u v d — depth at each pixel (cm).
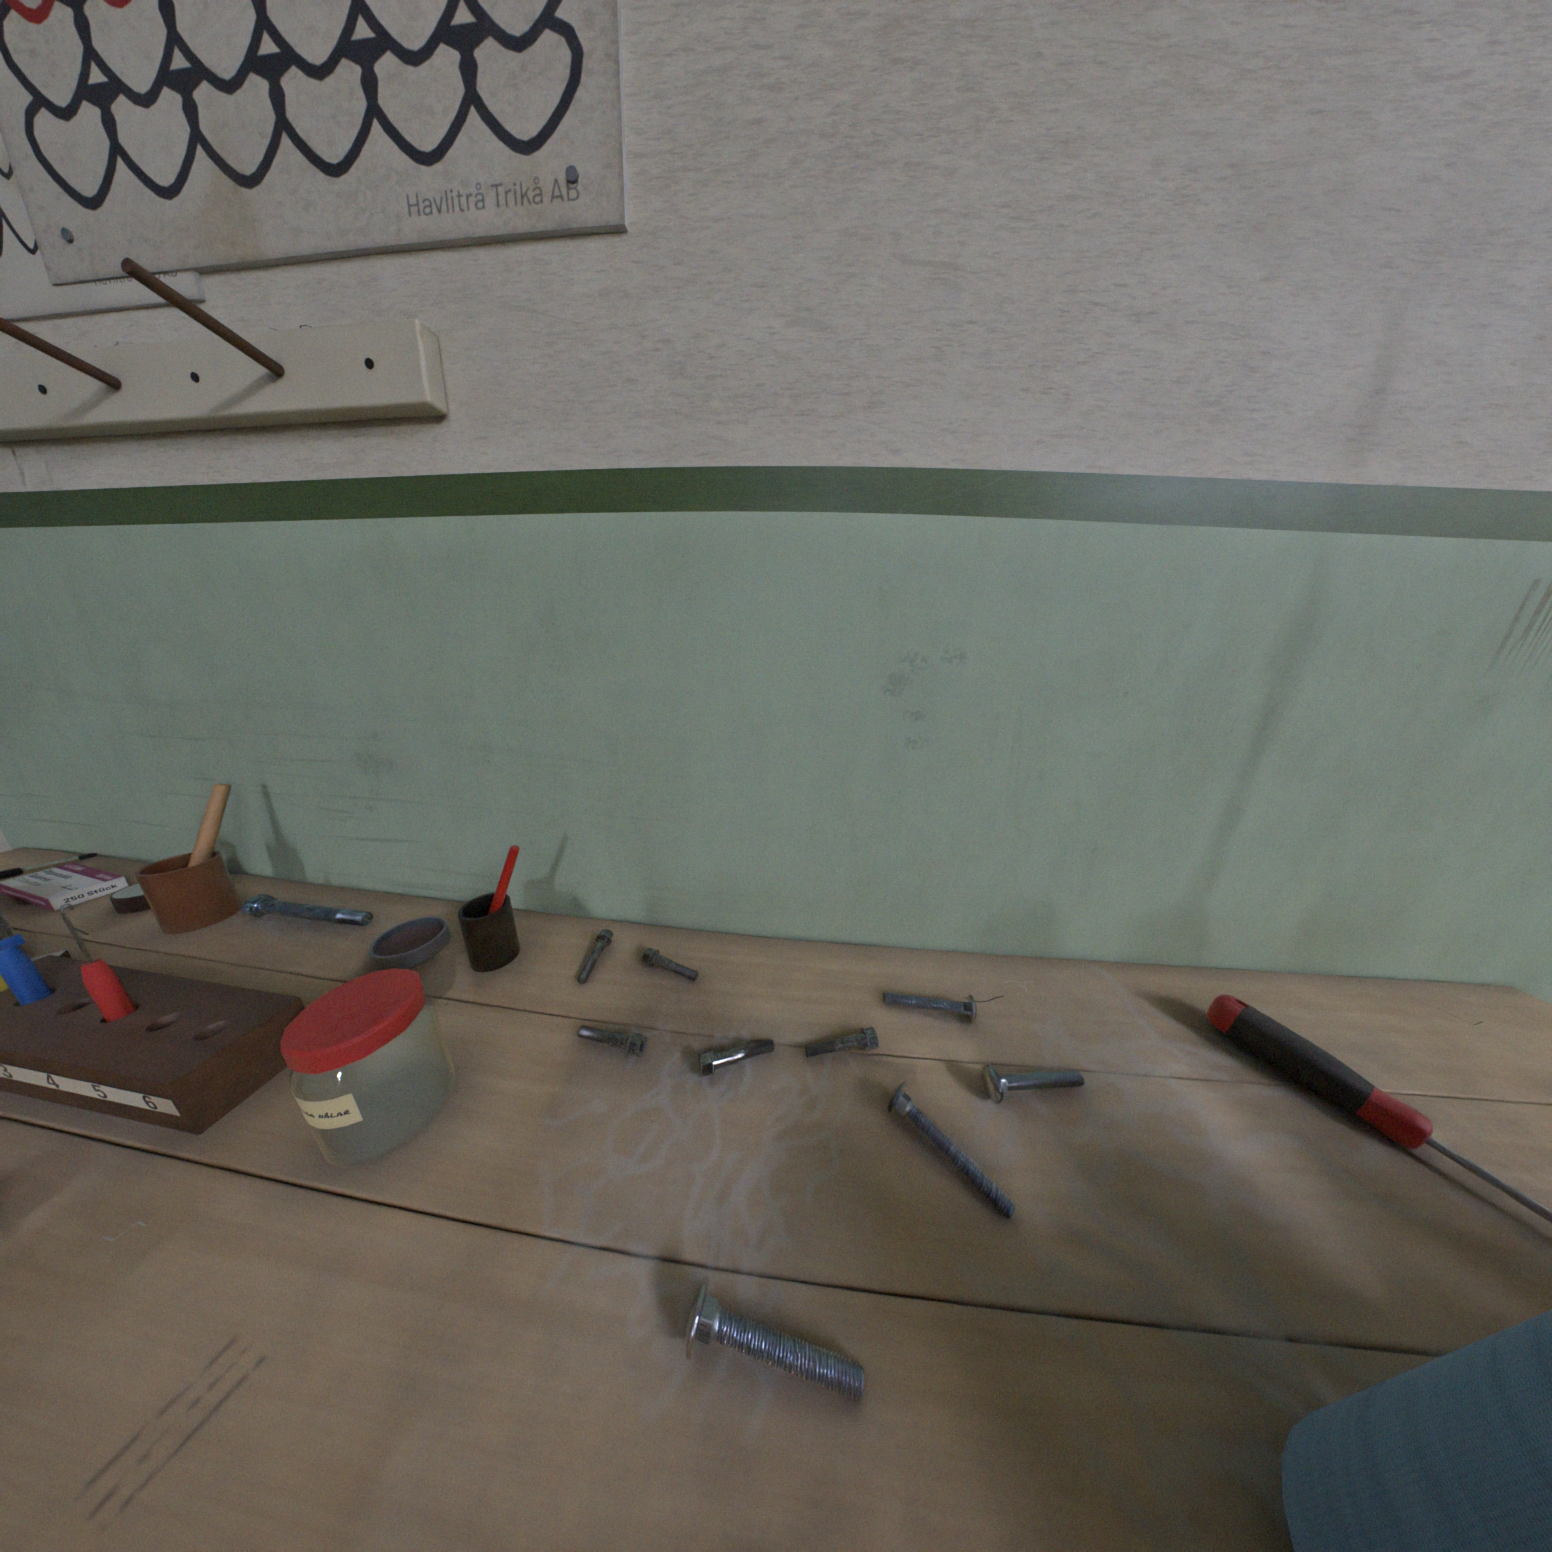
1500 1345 9.2
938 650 32.3
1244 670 30.5
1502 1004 32.9
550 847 40.9
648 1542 11.5
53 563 37.5
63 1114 21.2
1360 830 33.0
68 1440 12.2
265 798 42.9
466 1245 17.7
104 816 46.3
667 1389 14.2
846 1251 18.2
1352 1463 10.5
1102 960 38.7
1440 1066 27.3
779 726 35.2
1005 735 33.7
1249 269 24.0
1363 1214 19.4
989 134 23.5
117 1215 17.6
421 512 32.9
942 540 30.1
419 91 24.8
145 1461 12.0
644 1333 15.5
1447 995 33.8
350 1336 14.9
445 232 26.9
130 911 37.8
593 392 29.5
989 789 35.0
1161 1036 29.9
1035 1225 19.2
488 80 24.4
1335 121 21.8
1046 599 30.5
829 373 27.8
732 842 38.7
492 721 37.6
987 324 26.2
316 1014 20.0
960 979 35.5
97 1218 17.4
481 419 30.6
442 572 34.2
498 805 40.1
